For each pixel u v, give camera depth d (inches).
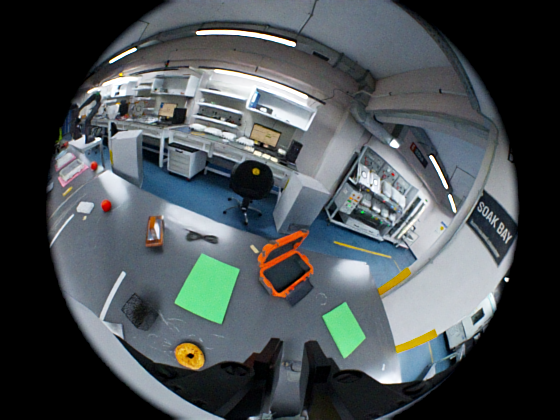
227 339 10.89
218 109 82.44
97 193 11.83
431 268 16.51
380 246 123.92
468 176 43.66
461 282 7.78
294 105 84.18
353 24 17.61
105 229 10.28
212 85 71.09
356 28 19.50
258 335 12.79
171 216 21.20
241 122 90.55
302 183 65.08
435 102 18.76
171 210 22.18
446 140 47.10
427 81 18.53
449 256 13.04
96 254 6.74
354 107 69.88
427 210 137.42
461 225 11.55
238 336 11.77
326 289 22.93
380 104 52.12
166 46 32.61
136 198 18.89
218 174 106.21
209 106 76.88
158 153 92.10
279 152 89.31
